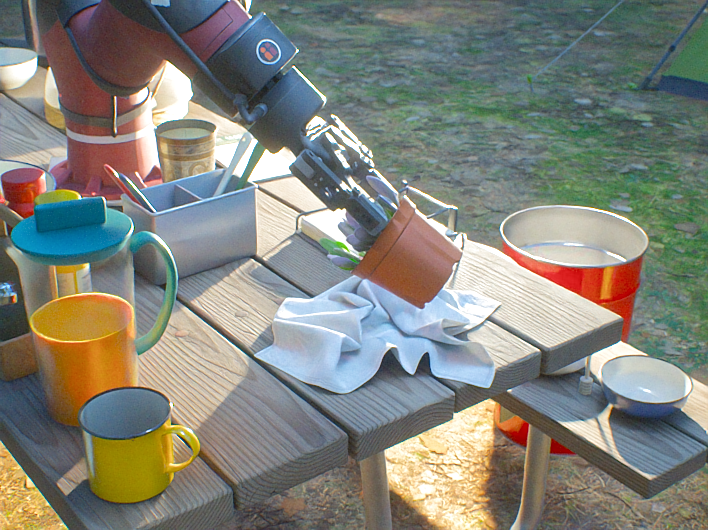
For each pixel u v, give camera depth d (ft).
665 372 5.762
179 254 4.664
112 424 3.477
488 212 11.674
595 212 7.778
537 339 4.273
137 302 4.518
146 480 3.296
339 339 3.990
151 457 3.275
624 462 5.229
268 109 3.214
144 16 3.148
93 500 3.334
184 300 4.552
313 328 4.065
